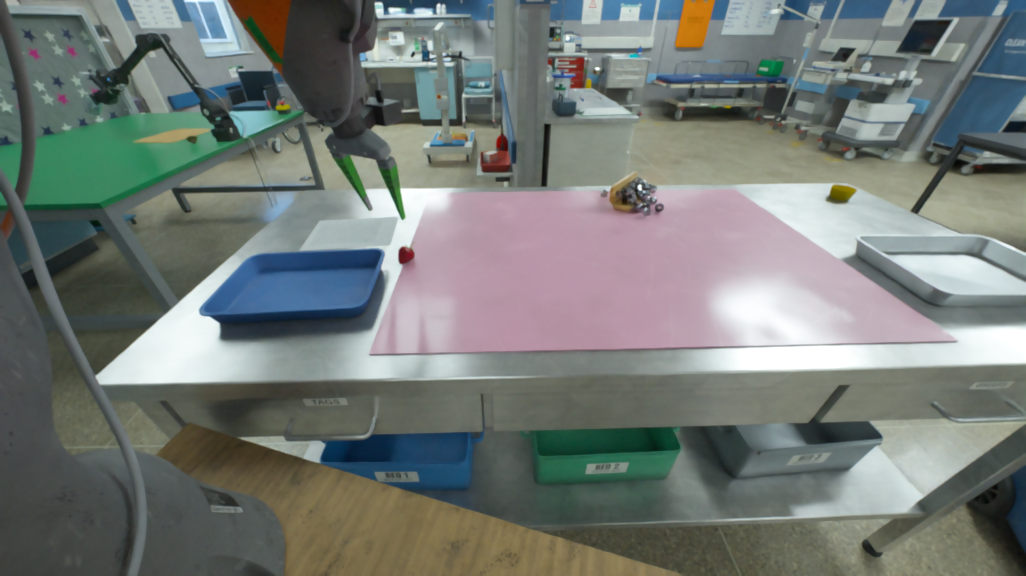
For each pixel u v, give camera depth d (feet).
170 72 12.692
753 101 20.071
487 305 2.240
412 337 2.013
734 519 3.078
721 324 2.085
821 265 2.591
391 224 3.191
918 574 3.464
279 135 18.076
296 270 2.577
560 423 2.139
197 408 1.971
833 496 3.219
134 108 9.009
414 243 2.889
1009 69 11.420
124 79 6.657
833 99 16.327
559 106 6.945
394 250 2.820
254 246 2.886
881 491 3.249
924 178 12.531
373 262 2.630
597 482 3.340
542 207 3.449
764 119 20.552
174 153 6.085
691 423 2.172
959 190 11.606
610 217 3.261
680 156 14.730
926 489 4.106
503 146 10.405
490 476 3.391
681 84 19.018
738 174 12.915
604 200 3.580
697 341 1.973
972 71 12.475
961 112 12.660
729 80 18.968
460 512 1.582
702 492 3.260
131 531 0.924
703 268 2.567
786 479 3.346
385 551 1.465
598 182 7.647
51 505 0.732
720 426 3.465
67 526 0.765
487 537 1.504
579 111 7.258
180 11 13.126
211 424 2.057
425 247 2.835
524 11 5.775
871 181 12.297
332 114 1.693
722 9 19.216
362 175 13.043
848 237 2.953
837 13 16.622
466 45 18.795
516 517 3.104
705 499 3.211
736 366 1.839
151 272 5.046
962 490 2.856
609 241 2.897
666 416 2.124
